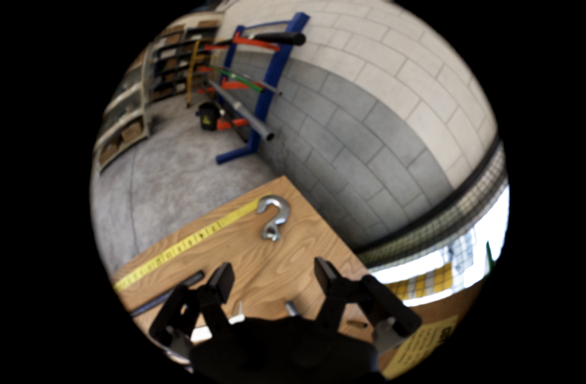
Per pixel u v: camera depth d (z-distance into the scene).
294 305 0.196
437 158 0.450
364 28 0.284
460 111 0.193
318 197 1.254
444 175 0.440
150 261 0.116
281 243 0.283
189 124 1.456
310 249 0.301
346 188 1.006
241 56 1.068
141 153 0.810
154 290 0.085
